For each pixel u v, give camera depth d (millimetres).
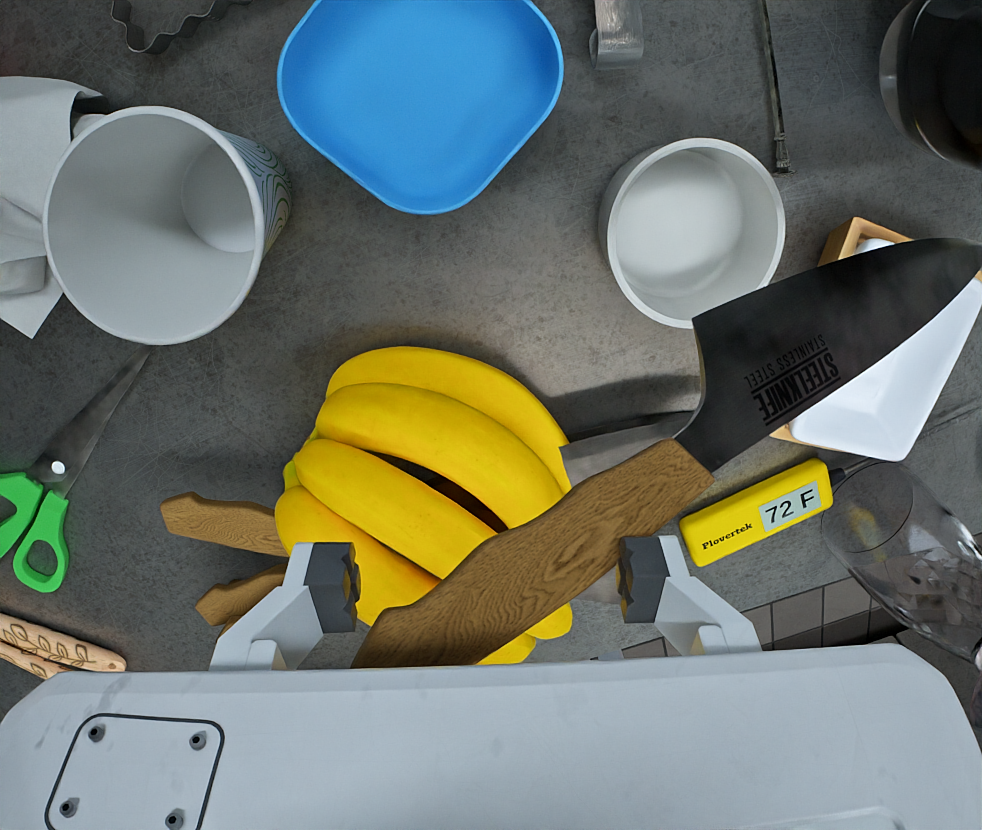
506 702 118
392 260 295
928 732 122
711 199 300
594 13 243
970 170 313
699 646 145
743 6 249
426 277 304
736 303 201
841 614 1857
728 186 297
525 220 297
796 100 280
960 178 316
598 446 339
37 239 214
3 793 88
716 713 121
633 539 167
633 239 306
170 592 379
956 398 408
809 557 469
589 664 127
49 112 178
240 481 346
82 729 102
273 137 249
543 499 311
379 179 252
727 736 118
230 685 114
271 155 241
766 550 456
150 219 227
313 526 282
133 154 190
